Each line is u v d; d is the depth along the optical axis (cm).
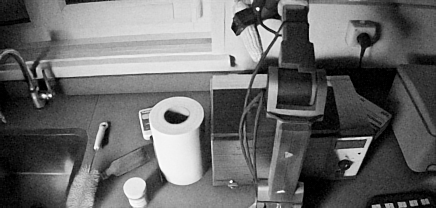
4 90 116.4
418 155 86.5
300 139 55.0
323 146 79.6
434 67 96.2
